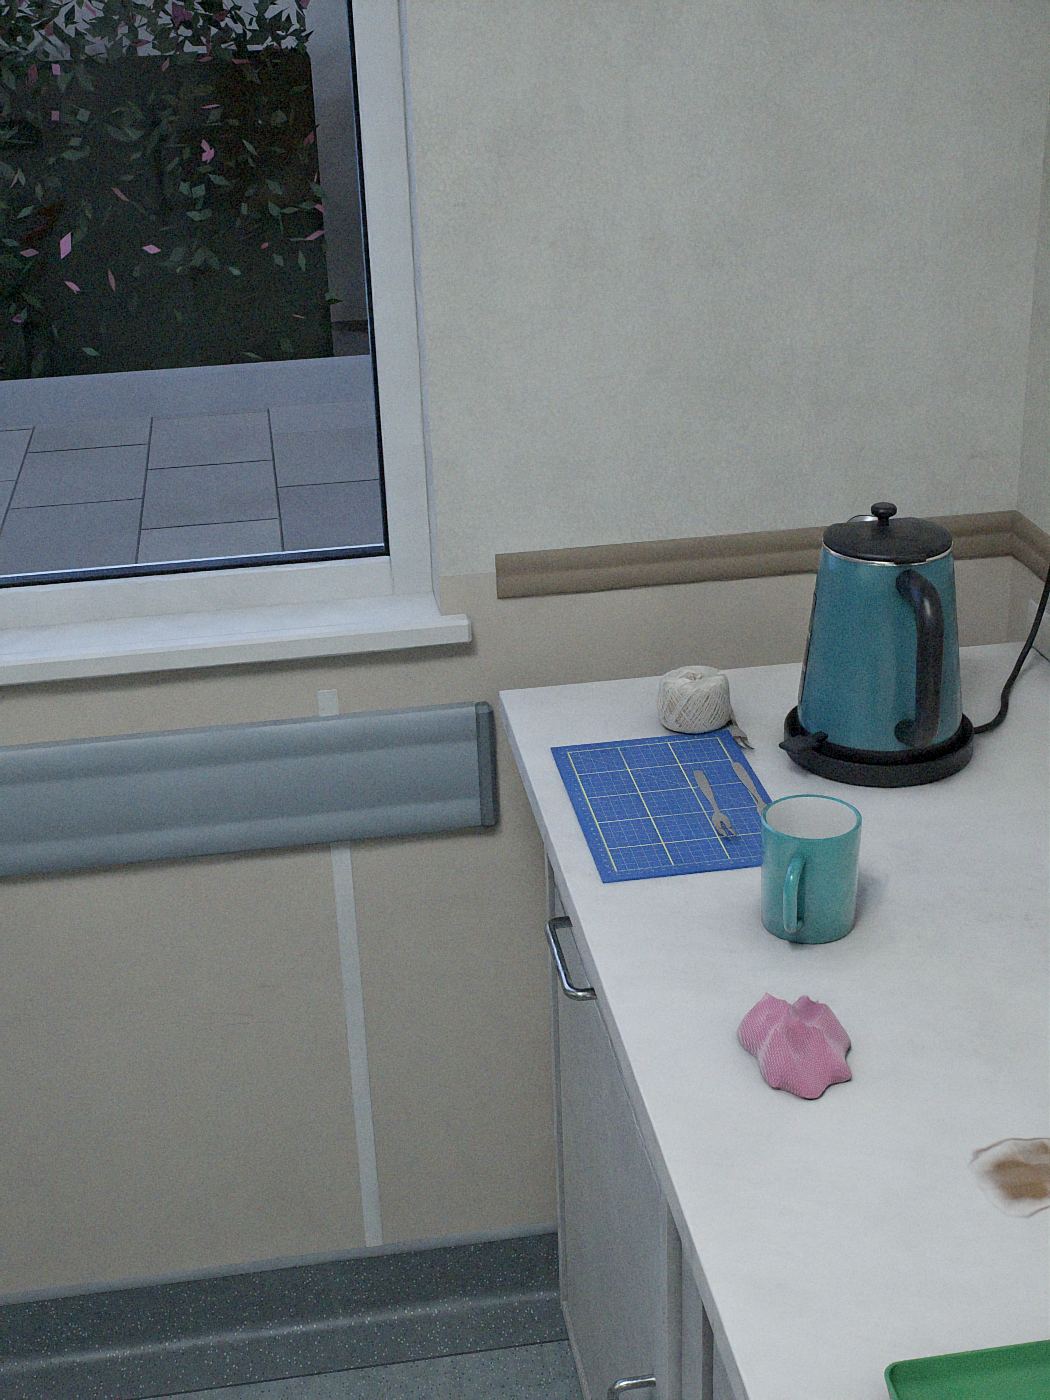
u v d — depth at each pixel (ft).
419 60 5.843
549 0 5.830
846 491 6.654
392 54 6.057
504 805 6.953
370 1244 7.672
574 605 6.670
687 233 6.193
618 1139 5.645
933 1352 3.519
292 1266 7.650
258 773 6.667
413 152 5.979
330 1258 7.663
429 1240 7.713
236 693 6.608
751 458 6.548
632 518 6.570
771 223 6.222
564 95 5.953
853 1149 4.080
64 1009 7.017
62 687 6.499
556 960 5.638
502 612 6.639
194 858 6.845
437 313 6.173
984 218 6.327
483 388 6.299
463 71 5.877
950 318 6.452
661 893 5.125
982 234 6.349
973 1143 4.084
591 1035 6.002
